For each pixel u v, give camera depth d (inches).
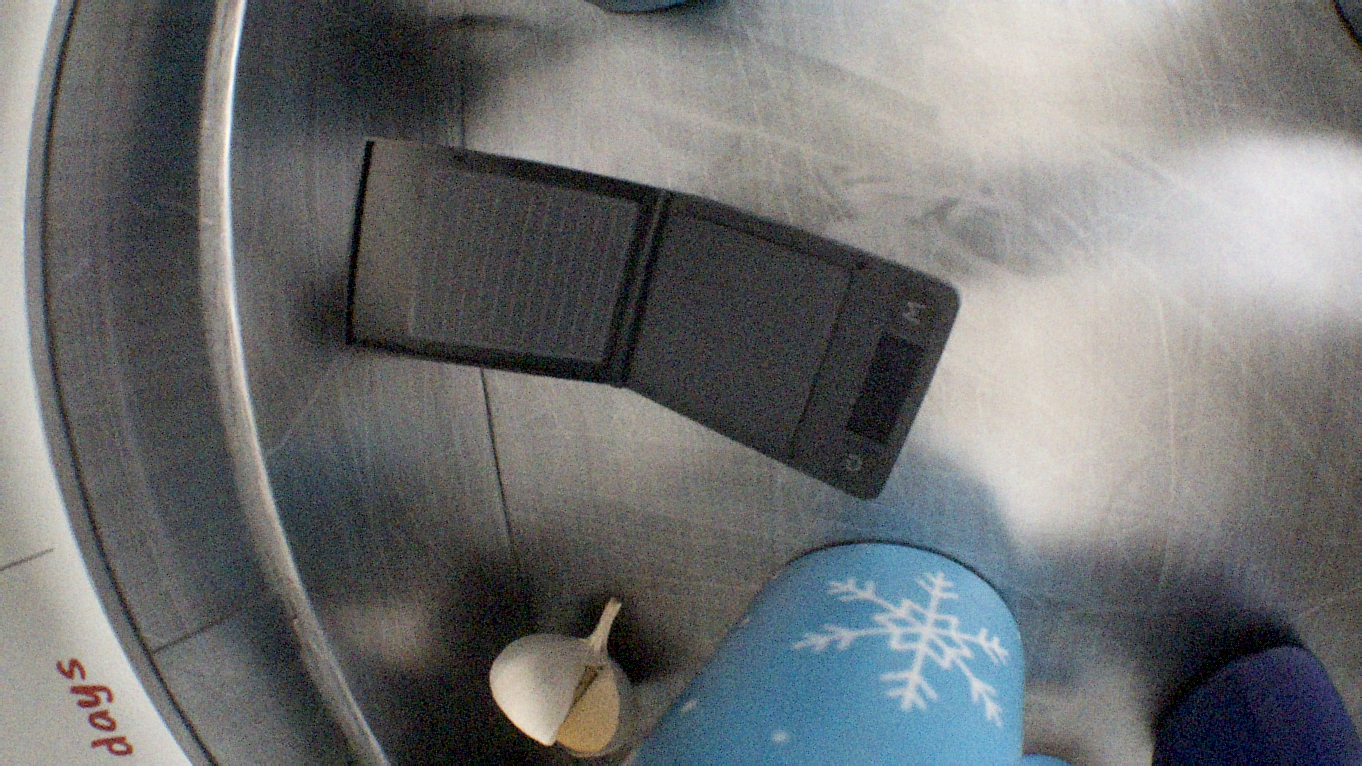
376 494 6.60
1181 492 4.35
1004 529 5.35
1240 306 3.78
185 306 4.65
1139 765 4.72
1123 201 4.23
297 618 5.84
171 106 4.04
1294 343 3.48
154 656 3.68
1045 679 5.32
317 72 5.33
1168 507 4.43
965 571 5.50
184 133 4.30
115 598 3.19
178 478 4.52
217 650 4.55
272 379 5.27
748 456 6.59
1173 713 4.27
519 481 8.54
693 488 7.04
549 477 8.20
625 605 8.05
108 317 3.69
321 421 5.89
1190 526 4.32
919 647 4.21
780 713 3.59
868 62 5.08
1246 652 3.95
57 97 2.50
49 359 2.75
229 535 5.10
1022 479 5.19
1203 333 4.04
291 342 5.50
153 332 4.27
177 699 3.79
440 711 7.15
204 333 4.91
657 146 6.35
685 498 7.13
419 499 7.26
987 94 4.63
